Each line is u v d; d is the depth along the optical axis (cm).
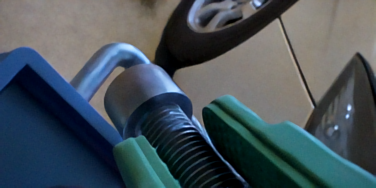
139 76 13.5
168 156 11.8
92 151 30.1
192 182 10.9
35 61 24.9
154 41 146.0
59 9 116.8
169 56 151.5
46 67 25.5
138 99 12.8
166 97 13.0
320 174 8.1
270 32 96.4
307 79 83.0
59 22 116.5
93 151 30.2
